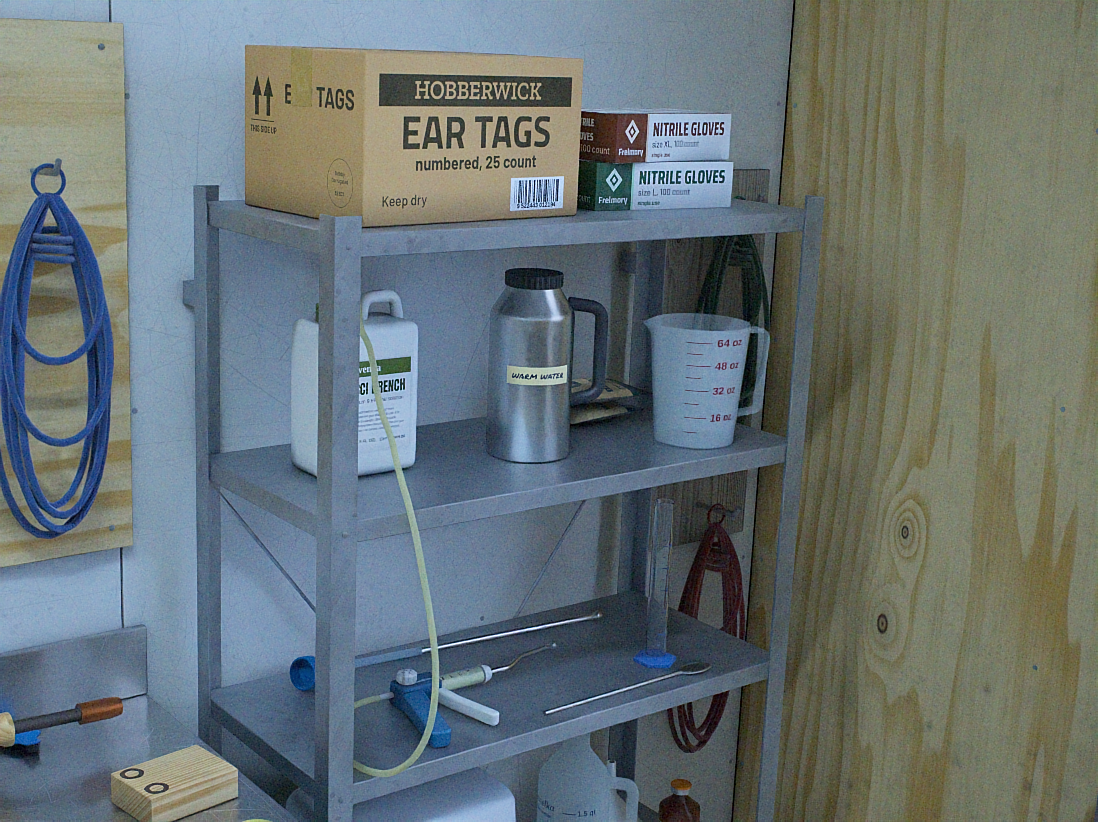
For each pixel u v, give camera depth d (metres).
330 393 1.789
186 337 2.097
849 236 2.622
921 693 2.605
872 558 2.658
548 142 1.973
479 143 1.899
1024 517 2.406
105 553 2.090
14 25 1.855
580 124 2.004
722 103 2.609
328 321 1.775
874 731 2.697
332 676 1.866
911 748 2.635
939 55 2.438
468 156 1.892
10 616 2.026
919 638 2.596
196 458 2.093
